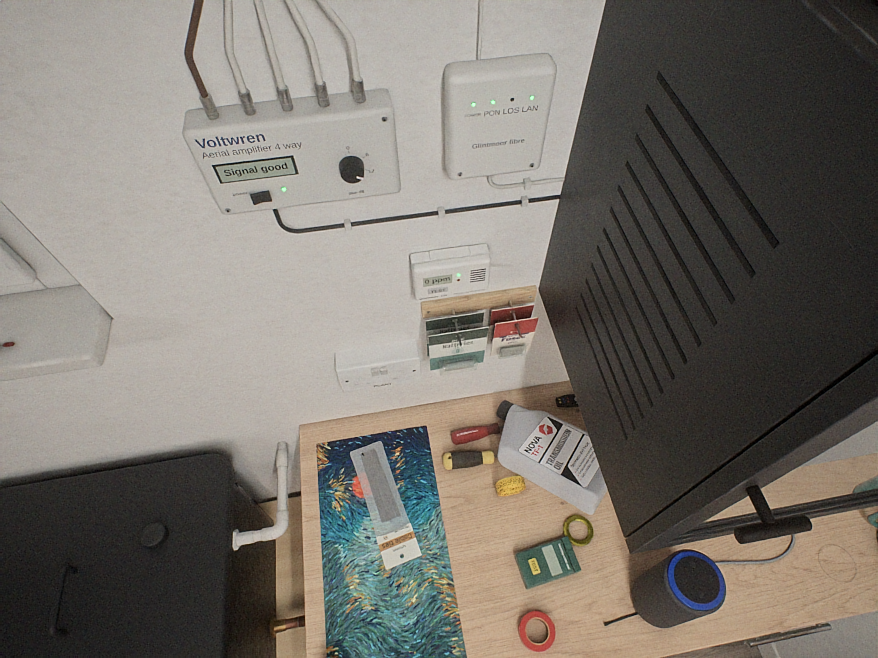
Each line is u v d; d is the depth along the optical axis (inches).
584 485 37.20
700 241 16.05
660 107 17.09
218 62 19.03
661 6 16.17
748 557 39.17
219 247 26.54
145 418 39.65
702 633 36.56
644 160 18.60
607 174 21.70
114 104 19.64
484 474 42.70
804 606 37.40
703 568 31.57
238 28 18.20
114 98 19.45
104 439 41.27
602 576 38.56
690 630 36.66
